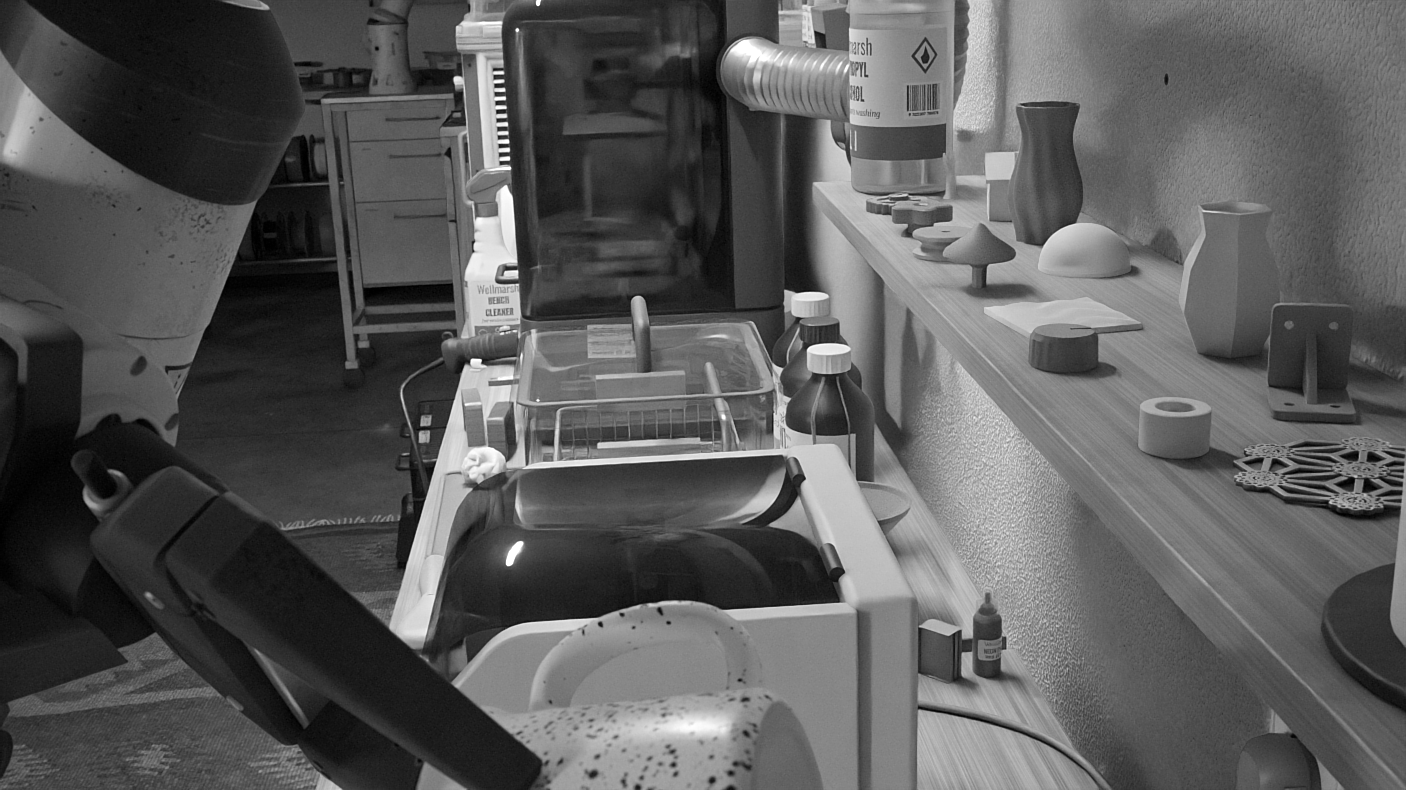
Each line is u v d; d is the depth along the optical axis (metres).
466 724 0.339
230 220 0.514
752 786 0.329
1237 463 0.611
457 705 0.340
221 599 0.331
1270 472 0.598
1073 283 0.944
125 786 2.613
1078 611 1.257
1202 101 0.945
